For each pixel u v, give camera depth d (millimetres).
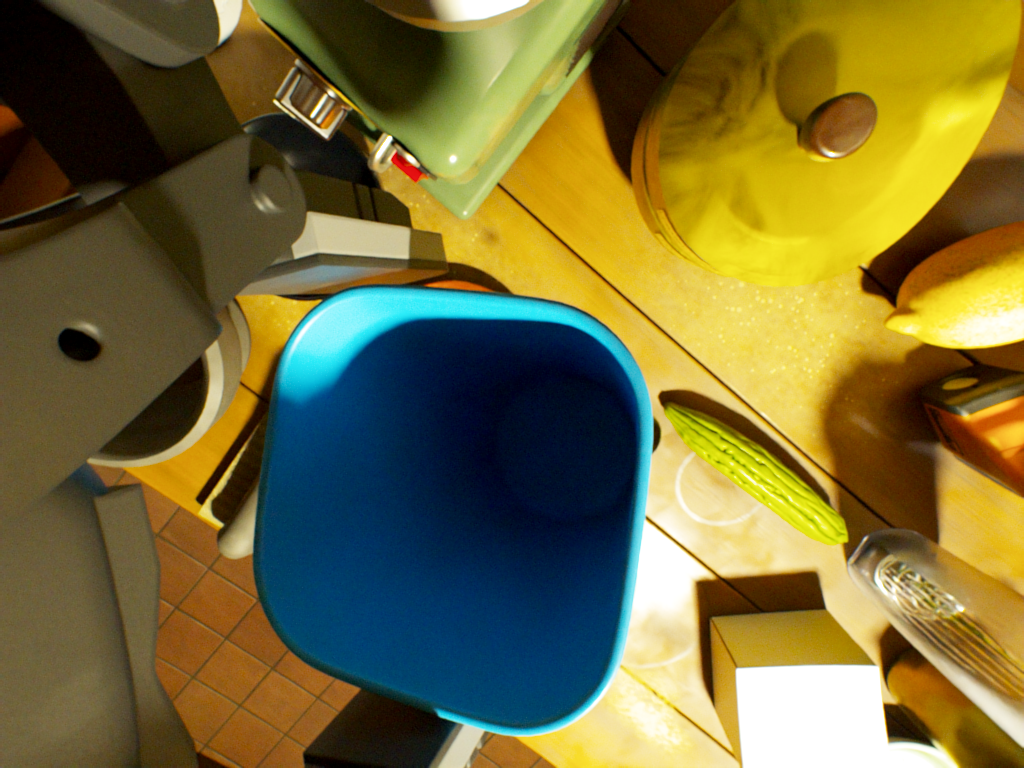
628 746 580
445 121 252
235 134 68
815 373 472
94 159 63
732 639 507
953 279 398
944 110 306
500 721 83
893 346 465
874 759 492
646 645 548
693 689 560
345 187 85
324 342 101
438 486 152
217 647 1622
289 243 66
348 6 242
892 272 449
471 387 158
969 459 458
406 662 96
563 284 456
